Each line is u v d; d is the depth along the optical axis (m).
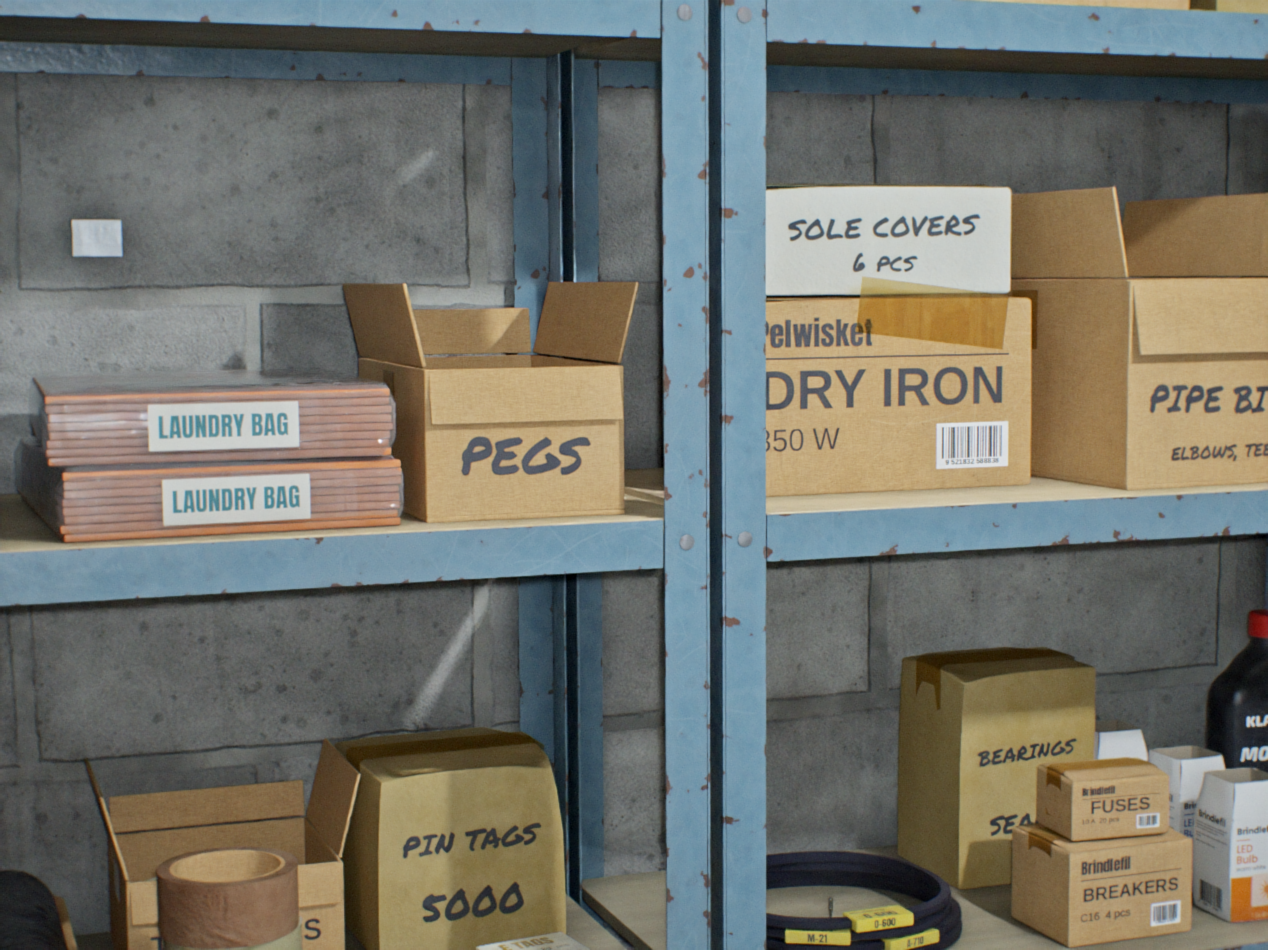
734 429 1.503
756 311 1.500
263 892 1.442
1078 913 1.695
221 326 1.757
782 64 1.884
